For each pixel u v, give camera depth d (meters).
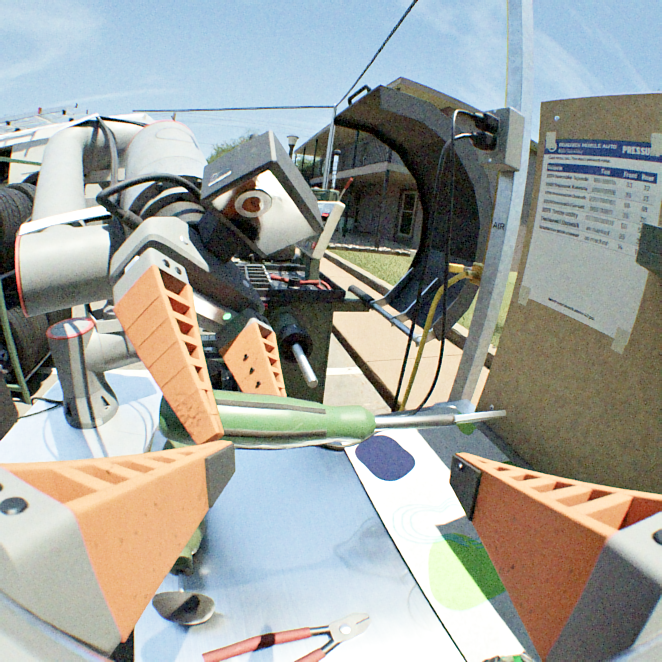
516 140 0.431
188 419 0.101
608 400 0.317
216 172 0.141
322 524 0.324
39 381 1.529
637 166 0.244
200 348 0.114
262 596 0.222
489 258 0.562
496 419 0.527
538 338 0.444
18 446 0.363
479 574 0.255
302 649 0.173
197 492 0.065
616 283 0.307
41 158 2.356
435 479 0.406
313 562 0.272
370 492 0.376
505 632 0.179
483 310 0.585
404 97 0.752
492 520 0.059
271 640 0.171
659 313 0.247
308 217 0.171
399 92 0.742
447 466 0.433
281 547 0.285
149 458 0.060
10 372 1.221
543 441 0.420
